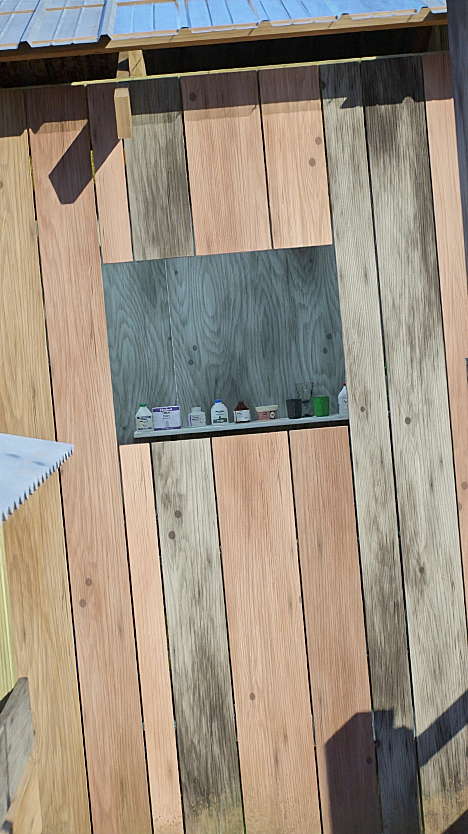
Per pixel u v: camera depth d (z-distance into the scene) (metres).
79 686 5.708
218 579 5.620
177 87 5.544
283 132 5.557
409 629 5.637
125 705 5.635
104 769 5.644
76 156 5.550
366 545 5.623
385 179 5.568
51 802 5.646
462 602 5.635
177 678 5.633
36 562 5.609
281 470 5.607
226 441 5.600
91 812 5.651
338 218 5.572
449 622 5.638
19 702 3.517
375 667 5.642
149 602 5.621
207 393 8.249
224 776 5.650
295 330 8.241
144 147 5.552
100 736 5.638
